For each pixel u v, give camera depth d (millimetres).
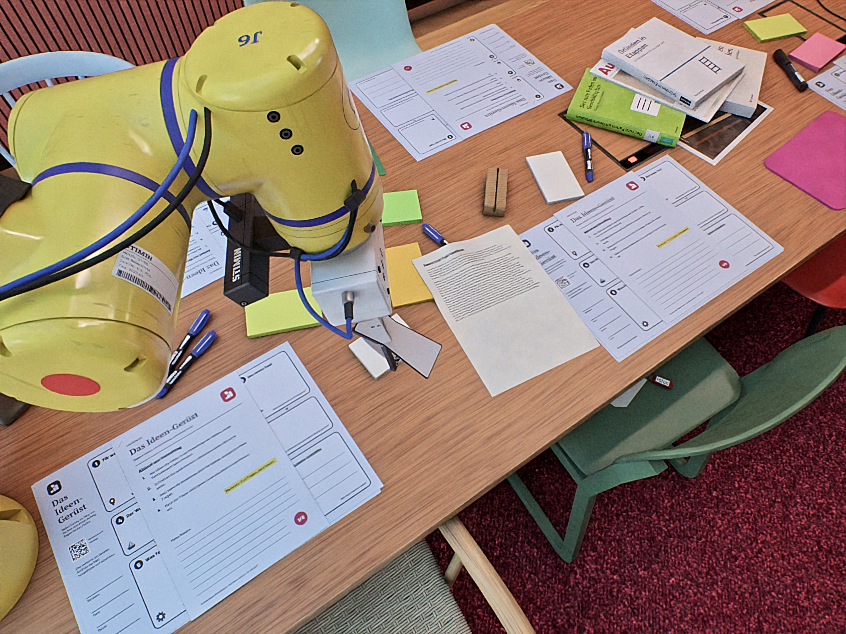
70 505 842
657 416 1213
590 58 1383
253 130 374
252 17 387
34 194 352
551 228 1111
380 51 1809
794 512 1554
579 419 913
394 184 1171
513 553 1501
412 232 1107
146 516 833
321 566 801
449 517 858
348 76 1800
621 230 1108
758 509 1562
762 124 1265
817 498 1576
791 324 1859
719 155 1214
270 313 1001
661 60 1295
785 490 1588
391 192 1147
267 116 365
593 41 1418
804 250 1086
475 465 874
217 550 809
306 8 382
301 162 400
